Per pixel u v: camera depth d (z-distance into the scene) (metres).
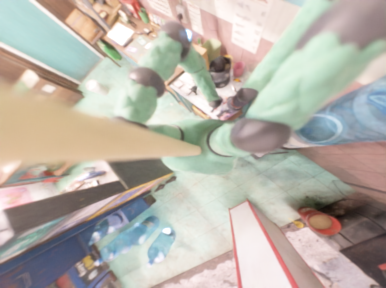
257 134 0.193
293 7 0.424
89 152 0.072
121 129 0.091
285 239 1.046
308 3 0.195
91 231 0.968
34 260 0.691
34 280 0.645
